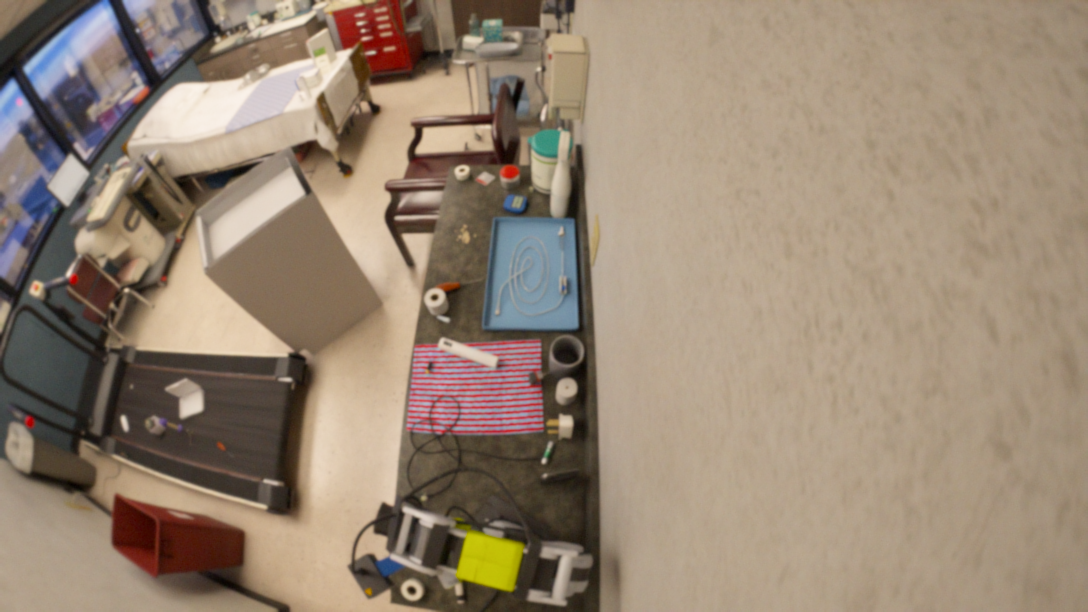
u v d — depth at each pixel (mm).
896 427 93
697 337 296
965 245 66
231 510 1435
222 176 2619
